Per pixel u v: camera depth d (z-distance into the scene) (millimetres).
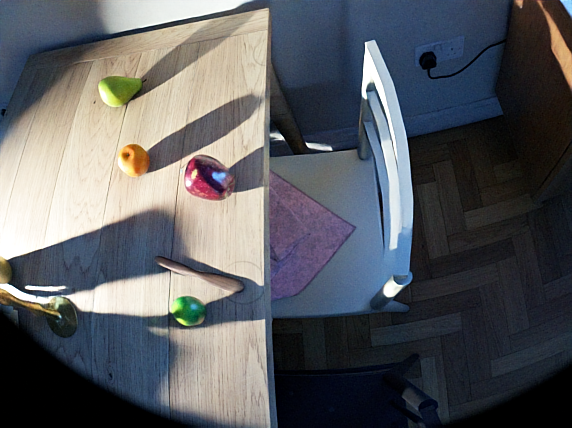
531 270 894
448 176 1235
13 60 1046
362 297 646
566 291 790
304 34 1018
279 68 1100
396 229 513
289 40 1029
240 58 813
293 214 813
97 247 528
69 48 961
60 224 564
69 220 571
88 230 555
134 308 439
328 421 423
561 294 790
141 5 924
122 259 510
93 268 494
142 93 791
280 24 990
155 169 646
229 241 527
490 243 1013
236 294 457
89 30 970
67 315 407
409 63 1121
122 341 388
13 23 937
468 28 1043
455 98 1265
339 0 950
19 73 1090
